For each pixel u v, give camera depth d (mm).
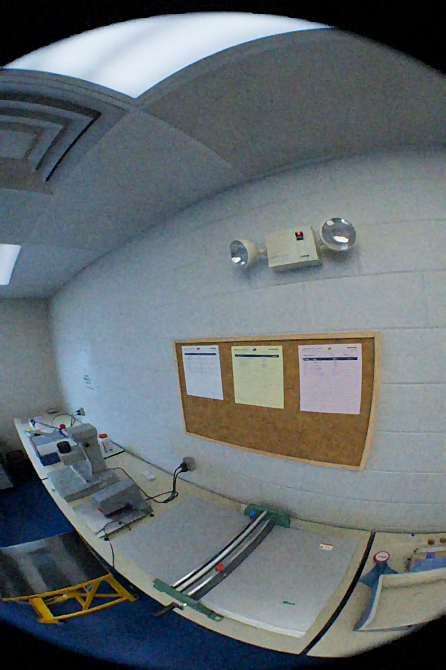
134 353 1394
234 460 1024
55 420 2268
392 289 580
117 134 415
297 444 814
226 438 1021
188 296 1075
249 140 519
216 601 293
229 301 945
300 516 822
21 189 537
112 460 1488
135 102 278
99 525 696
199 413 1103
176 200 950
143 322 1304
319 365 745
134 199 883
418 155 361
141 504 918
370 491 635
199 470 1186
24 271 1515
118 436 1736
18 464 1783
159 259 1175
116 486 904
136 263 1303
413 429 559
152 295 1233
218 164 674
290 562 462
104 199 827
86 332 1836
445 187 357
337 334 691
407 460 561
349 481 693
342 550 461
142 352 1341
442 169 328
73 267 1729
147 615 399
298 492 829
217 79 215
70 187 656
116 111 305
